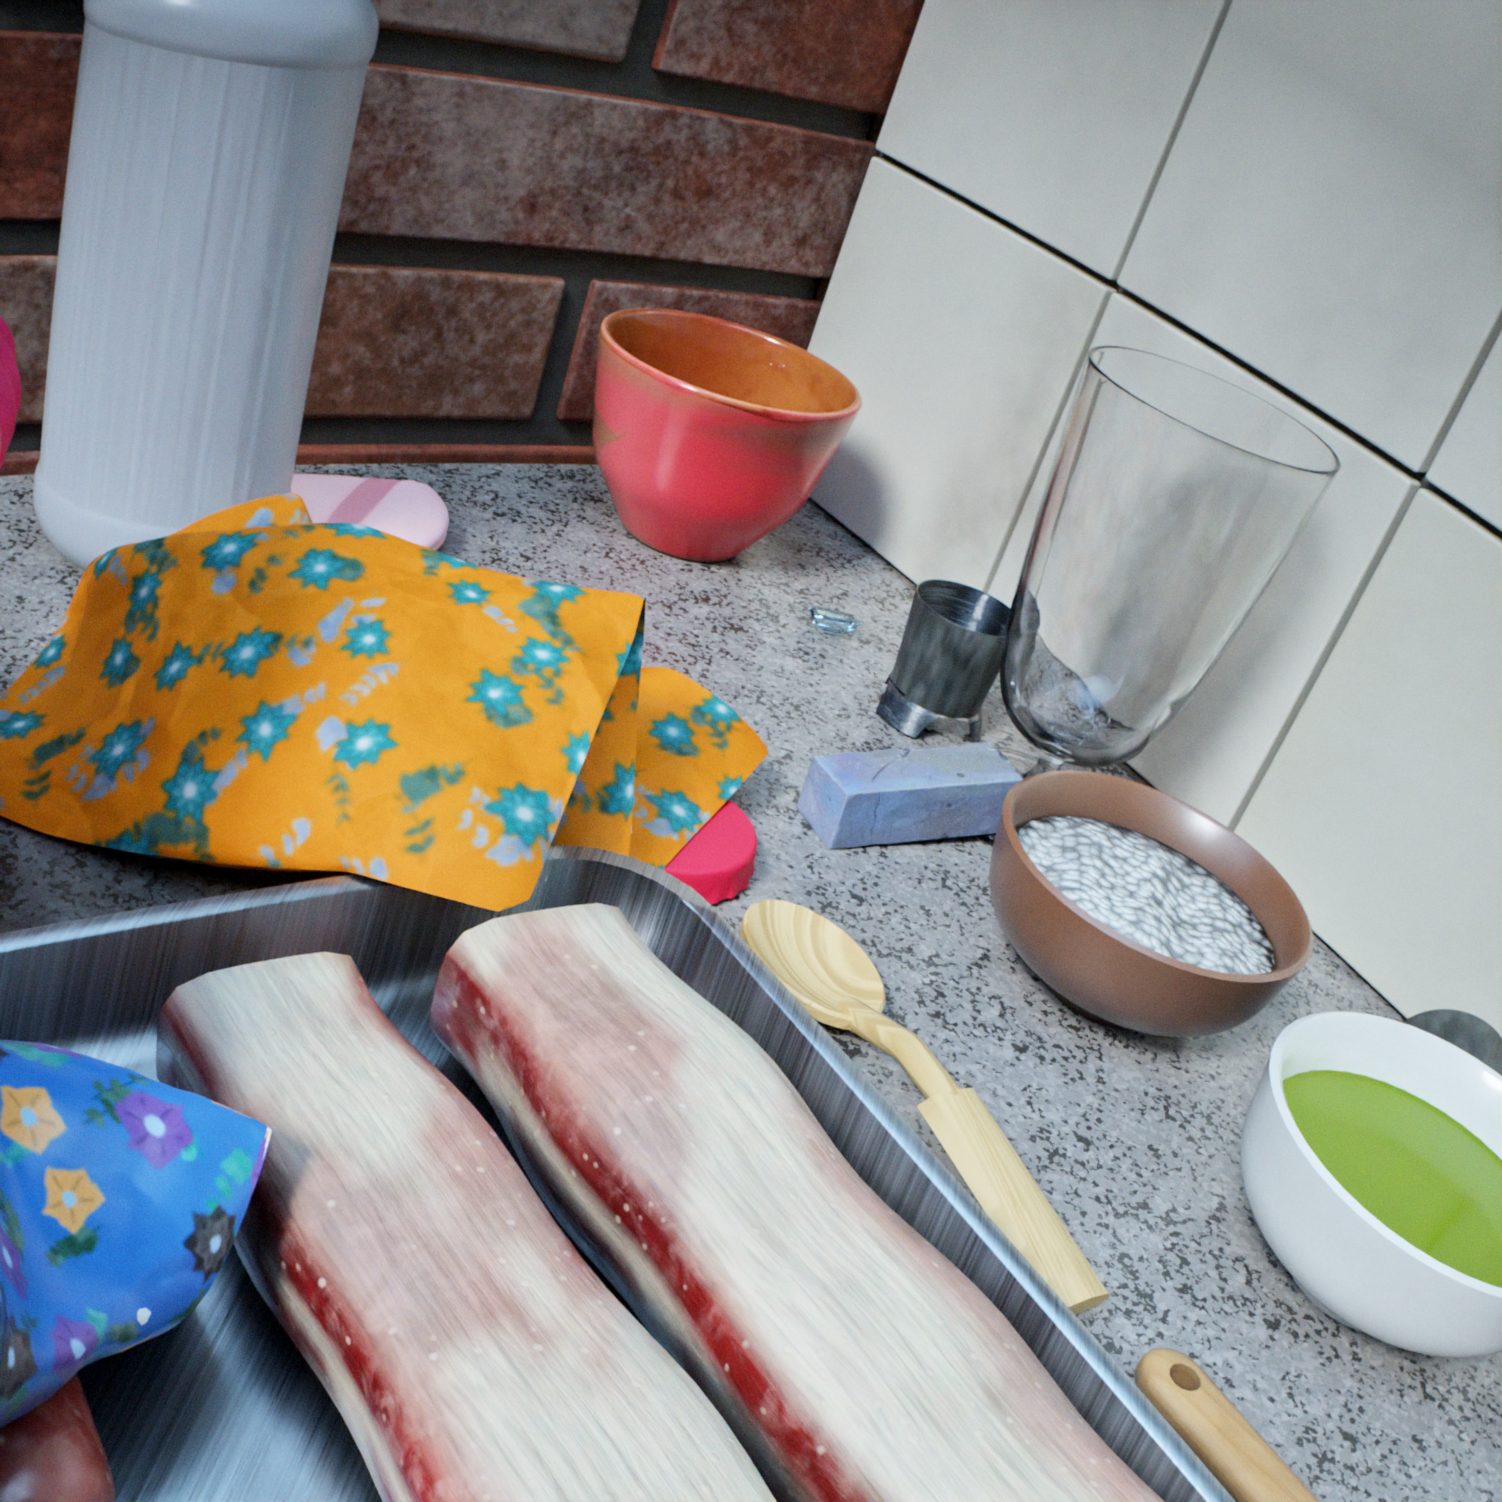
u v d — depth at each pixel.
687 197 0.624
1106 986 0.454
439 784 0.390
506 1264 0.304
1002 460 0.635
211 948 0.375
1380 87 0.464
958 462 0.654
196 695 0.413
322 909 0.388
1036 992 0.496
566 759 0.404
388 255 0.584
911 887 0.518
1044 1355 0.356
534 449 0.681
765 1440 0.311
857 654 0.628
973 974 0.493
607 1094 0.342
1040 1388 0.316
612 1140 0.338
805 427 0.589
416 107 0.540
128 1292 0.270
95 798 0.416
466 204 0.579
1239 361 0.546
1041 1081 0.465
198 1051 0.331
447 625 0.410
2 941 0.346
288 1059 0.327
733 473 0.599
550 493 0.661
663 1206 0.331
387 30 0.517
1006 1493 0.294
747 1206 0.330
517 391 0.655
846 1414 0.300
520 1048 0.358
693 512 0.614
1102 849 0.498
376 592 0.413
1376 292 0.488
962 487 0.656
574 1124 0.343
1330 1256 0.389
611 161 0.595
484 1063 0.372
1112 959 0.447
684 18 0.563
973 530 0.657
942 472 0.662
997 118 0.590
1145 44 0.528
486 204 0.583
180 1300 0.280
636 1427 0.283
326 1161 0.308
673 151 0.605
